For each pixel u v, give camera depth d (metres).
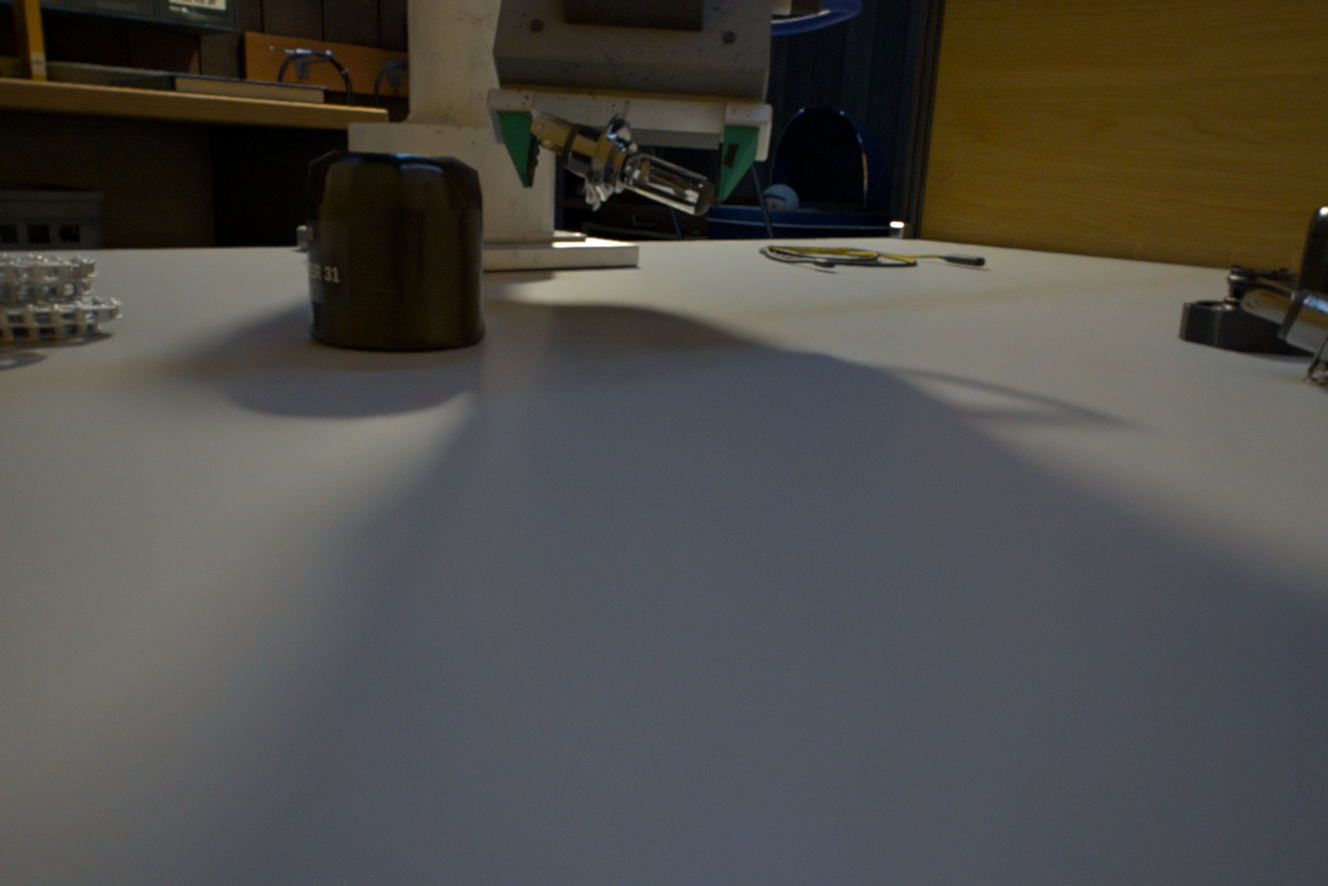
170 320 0.429
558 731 0.134
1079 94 1.130
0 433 0.255
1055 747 0.137
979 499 0.242
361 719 0.135
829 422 0.310
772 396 0.343
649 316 0.511
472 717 0.137
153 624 0.158
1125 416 0.340
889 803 0.123
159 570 0.178
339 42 2.100
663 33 0.477
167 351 0.365
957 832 0.118
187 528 0.199
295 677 0.145
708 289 0.639
